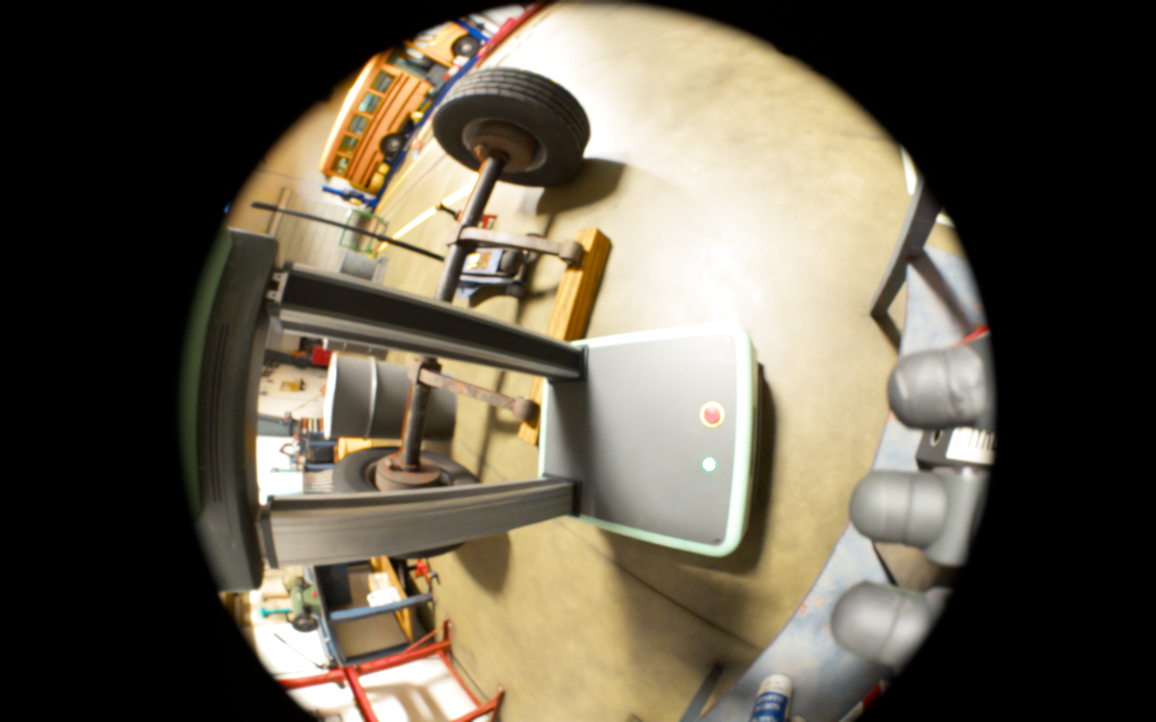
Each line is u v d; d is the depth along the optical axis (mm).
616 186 1071
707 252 829
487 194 1046
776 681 333
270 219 6640
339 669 1069
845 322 579
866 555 309
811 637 335
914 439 281
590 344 762
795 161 618
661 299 927
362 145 5597
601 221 1108
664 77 918
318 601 1324
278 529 251
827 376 612
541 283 1304
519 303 1393
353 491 942
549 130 851
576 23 1585
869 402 537
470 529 510
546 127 834
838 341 593
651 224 960
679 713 717
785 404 680
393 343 441
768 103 632
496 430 1427
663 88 924
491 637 1414
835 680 277
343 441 2888
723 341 551
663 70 920
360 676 1156
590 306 1103
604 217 1100
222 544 160
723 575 734
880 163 427
